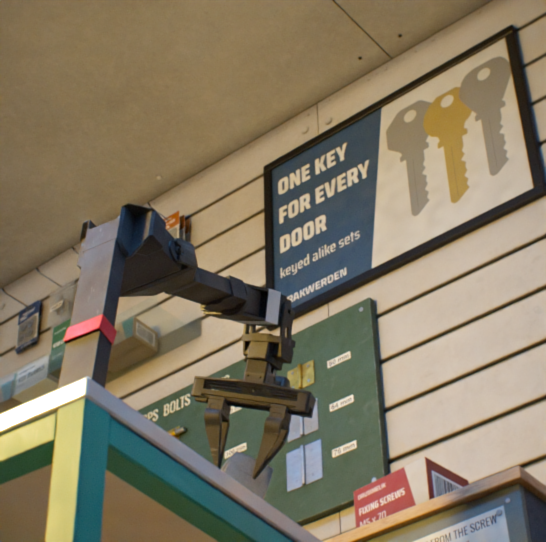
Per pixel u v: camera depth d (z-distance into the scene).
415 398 2.267
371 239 2.511
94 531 0.820
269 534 0.995
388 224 2.501
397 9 2.654
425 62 2.681
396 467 2.205
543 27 2.504
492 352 2.193
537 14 2.533
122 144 2.937
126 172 3.007
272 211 2.749
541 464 2.022
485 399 2.154
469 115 2.504
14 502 0.972
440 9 2.656
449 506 1.841
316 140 2.765
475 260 2.321
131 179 3.025
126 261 1.425
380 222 2.518
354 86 2.794
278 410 1.640
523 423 2.082
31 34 2.691
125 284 1.450
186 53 2.736
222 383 1.679
